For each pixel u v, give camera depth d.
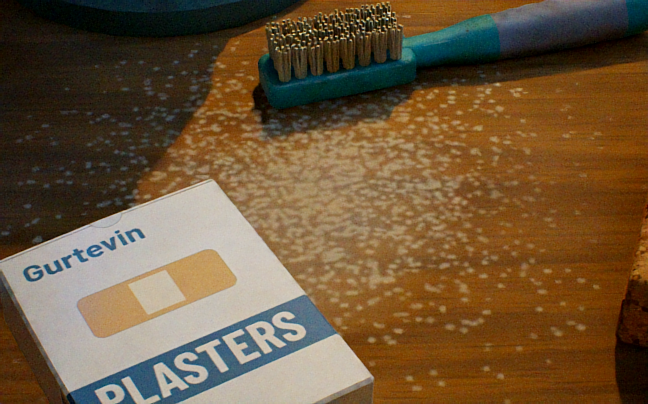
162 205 0.415
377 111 0.497
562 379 0.398
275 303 0.383
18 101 0.502
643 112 0.497
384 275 0.431
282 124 0.491
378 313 0.419
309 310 0.381
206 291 0.387
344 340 0.410
